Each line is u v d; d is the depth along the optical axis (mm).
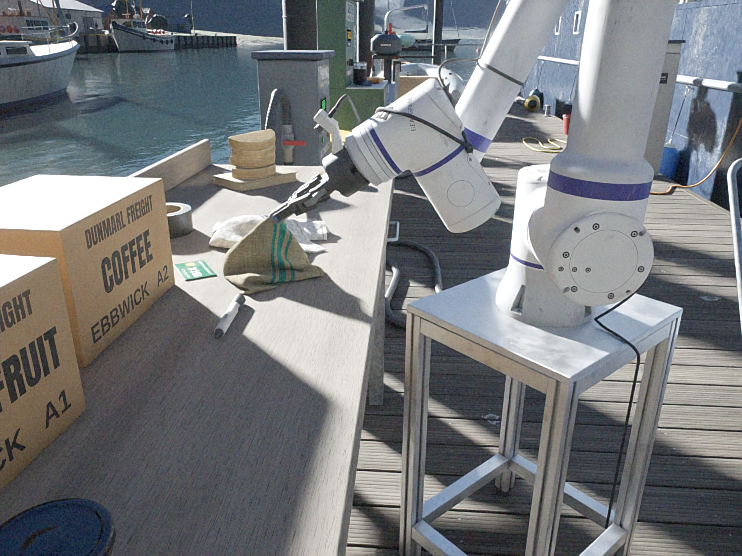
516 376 1087
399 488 1775
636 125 884
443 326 1199
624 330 1157
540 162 6465
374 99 4270
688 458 1907
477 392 2258
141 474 570
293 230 1216
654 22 831
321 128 954
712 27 5826
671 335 1253
